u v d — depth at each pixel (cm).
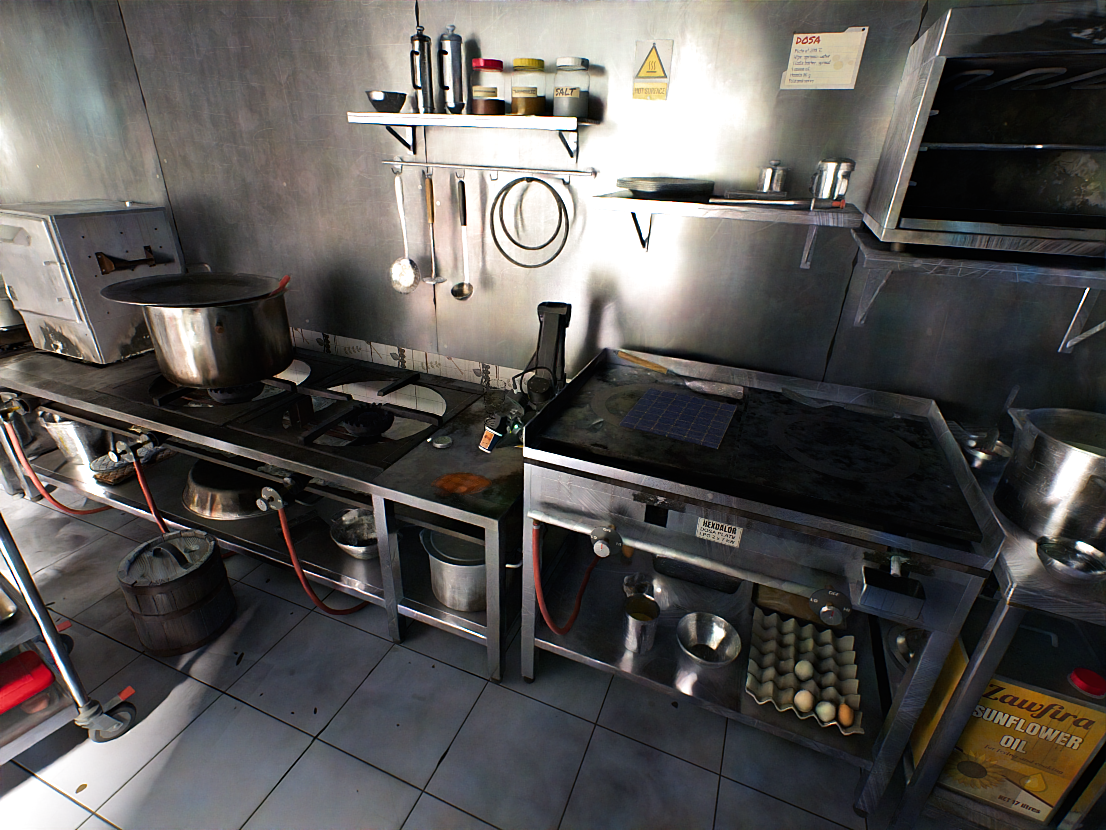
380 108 170.1
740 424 142.9
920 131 102.7
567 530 201.5
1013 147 100.4
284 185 213.1
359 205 203.8
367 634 177.6
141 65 217.1
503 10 159.7
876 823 133.3
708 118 150.5
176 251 230.0
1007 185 130.2
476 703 157.1
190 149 224.0
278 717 151.7
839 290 154.6
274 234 224.6
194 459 236.8
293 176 210.0
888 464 126.8
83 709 136.2
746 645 155.1
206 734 147.1
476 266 194.9
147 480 221.7
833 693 138.8
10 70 245.1
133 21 210.5
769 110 144.6
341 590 175.1
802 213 124.4
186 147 224.4
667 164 158.7
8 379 200.7
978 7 93.3
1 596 127.1
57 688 138.2
